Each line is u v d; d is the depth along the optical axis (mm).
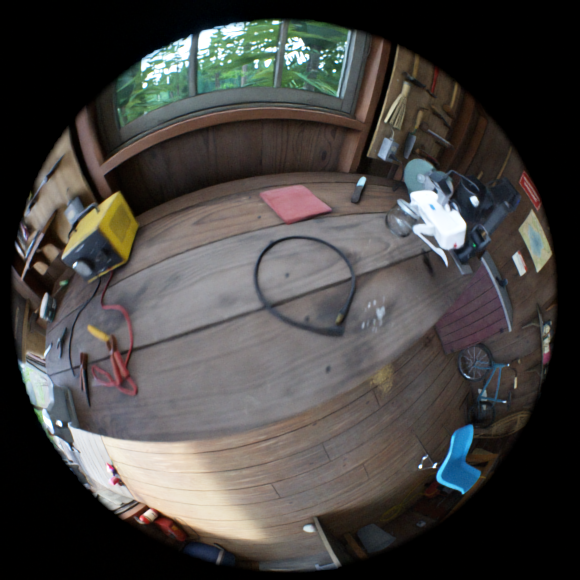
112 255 254
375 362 259
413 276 353
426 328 293
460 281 378
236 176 539
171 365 231
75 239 159
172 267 312
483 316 688
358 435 869
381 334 283
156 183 401
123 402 178
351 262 348
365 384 1044
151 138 213
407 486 523
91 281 275
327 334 277
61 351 150
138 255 321
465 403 846
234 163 485
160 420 183
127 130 154
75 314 223
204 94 192
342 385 241
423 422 864
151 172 353
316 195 454
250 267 323
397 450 771
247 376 239
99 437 459
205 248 337
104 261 250
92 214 196
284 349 262
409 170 457
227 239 351
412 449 750
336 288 317
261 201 419
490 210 139
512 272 434
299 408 223
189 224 369
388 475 653
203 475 638
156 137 220
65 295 235
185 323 265
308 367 252
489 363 643
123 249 281
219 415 207
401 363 1116
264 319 281
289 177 497
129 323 245
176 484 523
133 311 261
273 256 338
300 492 639
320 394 234
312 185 482
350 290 318
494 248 609
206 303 285
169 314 268
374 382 1050
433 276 363
